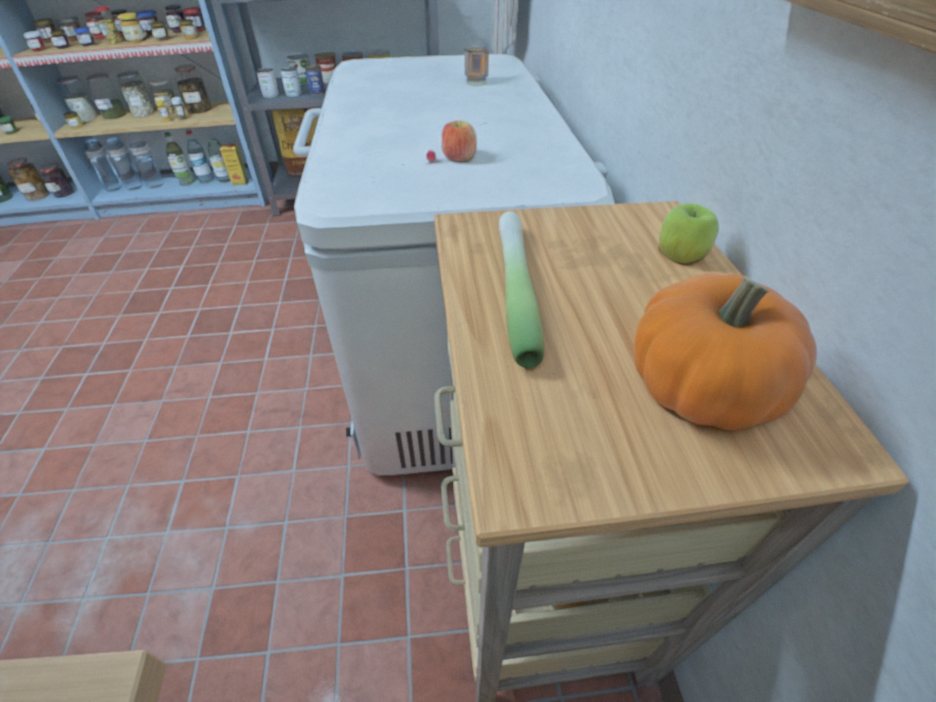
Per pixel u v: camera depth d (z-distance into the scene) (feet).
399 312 3.298
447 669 3.662
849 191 1.649
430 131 3.703
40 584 4.067
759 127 2.065
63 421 5.315
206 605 3.981
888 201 1.506
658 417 1.641
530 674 3.336
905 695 1.549
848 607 1.782
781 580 2.156
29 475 4.834
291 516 4.542
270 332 6.340
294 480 4.811
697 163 2.561
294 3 7.422
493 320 1.991
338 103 4.172
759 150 2.080
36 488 4.724
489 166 3.264
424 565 4.229
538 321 1.822
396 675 3.635
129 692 1.191
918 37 1.094
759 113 2.055
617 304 2.061
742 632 2.476
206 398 5.552
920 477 1.471
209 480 4.811
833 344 1.780
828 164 1.726
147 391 5.627
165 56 7.691
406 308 3.281
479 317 2.004
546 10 4.955
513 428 1.613
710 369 1.392
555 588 2.136
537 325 1.797
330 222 2.802
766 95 2.001
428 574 4.169
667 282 2.168
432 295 3.230
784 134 1.925
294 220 8.328
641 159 3.196
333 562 4.242
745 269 2.253
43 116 7.192
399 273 3.079
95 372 5.848
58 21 6.850
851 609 1.768
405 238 2.903
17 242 7.970
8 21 6.540
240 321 6.492
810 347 1.435
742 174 2.209
